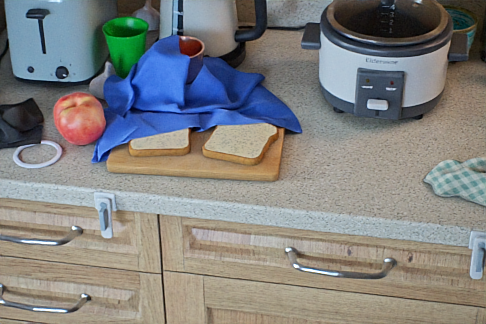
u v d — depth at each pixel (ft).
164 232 5.273
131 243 5.396
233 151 5.161
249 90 5.759
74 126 5.224
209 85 5.679
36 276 5.637
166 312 5.609
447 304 5.195
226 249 5.284
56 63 5.809
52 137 5.464
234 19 6.029
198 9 5.832
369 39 5.278
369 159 5.256
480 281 5.100
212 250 5.317
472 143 5.377
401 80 5.294
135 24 5.947
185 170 5.105
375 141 5.402
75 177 5.140
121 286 5.558
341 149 5.339
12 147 5.363
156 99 5.585
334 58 5.445
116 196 5.043
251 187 5.052
